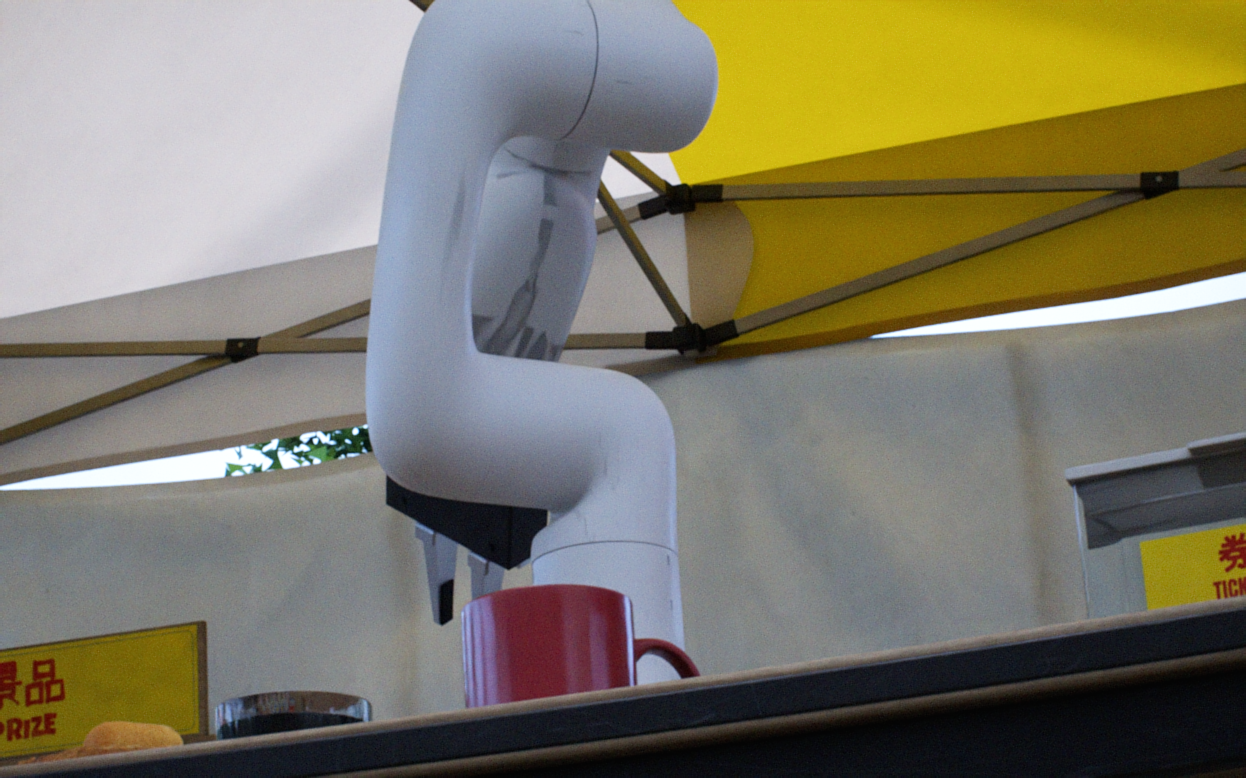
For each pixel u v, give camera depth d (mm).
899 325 4218
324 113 4304
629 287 4383
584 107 1492
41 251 4600
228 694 4393
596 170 1633
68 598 4549
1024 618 4031
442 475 1469
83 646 4000
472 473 1472
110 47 4234
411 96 1473
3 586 4588
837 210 4315
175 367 4569
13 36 4256
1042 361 4130
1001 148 4263
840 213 4312
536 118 1488
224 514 4476
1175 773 1002
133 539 4526
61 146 4404
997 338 4169
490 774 1080
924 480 4163
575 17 1487
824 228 4312
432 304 1452
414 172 1462
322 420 4480
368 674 4325
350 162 4392
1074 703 1015
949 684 1019
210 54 4218
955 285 4214
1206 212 4125
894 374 4203
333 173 4413
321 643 4373
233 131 4342
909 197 4287
